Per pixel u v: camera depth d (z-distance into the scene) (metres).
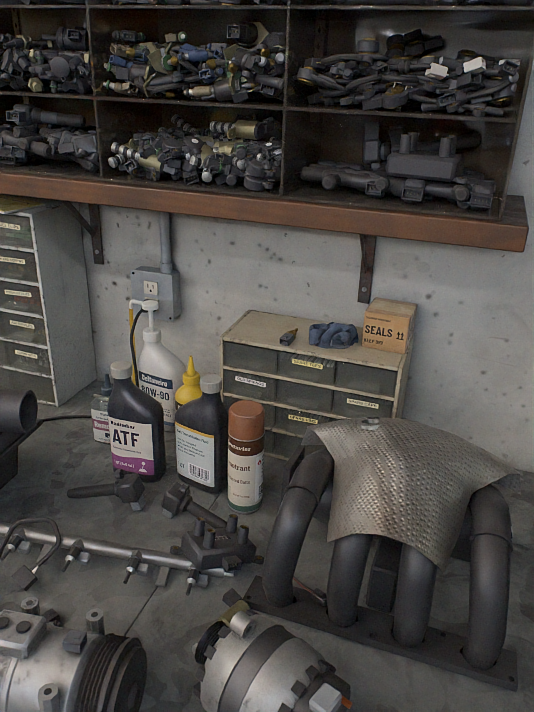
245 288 1.316
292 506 0.838
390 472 0.818
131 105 1.235
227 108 1.171
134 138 1.047
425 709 0.781
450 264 1.148
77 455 1.257
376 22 1.028
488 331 1.175
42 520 0.980
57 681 0.684
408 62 0.842
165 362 1.279
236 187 1.048
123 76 0.992
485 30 0.980
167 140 1.021
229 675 0.679
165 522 1.083
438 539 0.783
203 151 1.013
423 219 0.889
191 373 1.212
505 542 0.777
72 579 0.958
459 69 0.824
